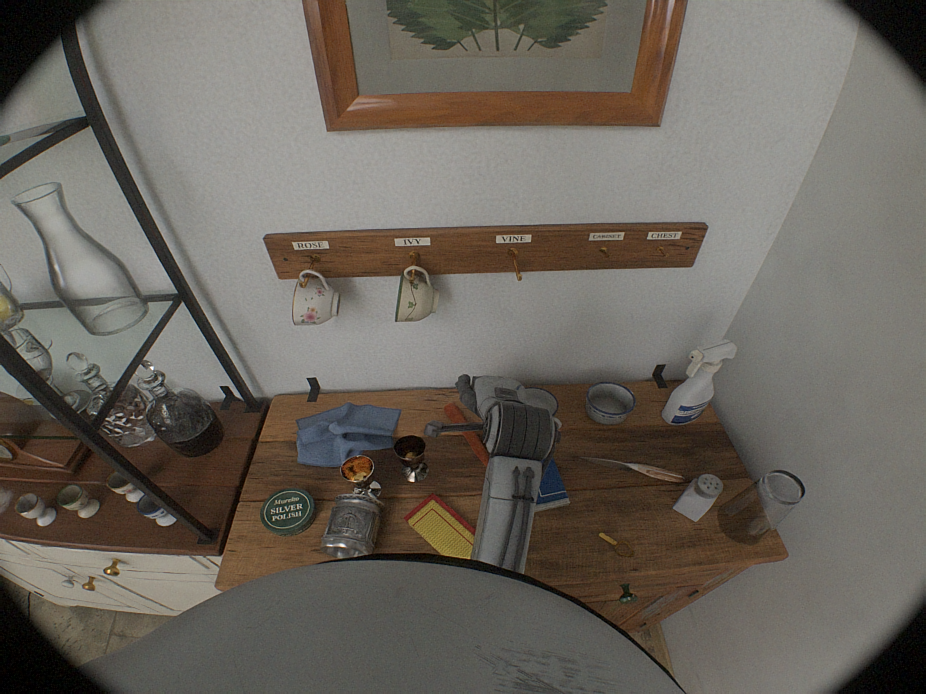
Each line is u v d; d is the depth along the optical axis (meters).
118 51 0.473
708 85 0.547
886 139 0.487
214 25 0.468
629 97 0.547
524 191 0.657
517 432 0.505
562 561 0.688
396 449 0.757
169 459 0.853
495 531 0.493
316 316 0.681
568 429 0.888
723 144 0.609
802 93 0.551
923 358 0.471
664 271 0.779
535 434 0.506
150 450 0.869
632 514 0.746
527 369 0.961
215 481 0.818
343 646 0.060
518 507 0.498
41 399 0.427
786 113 0.573
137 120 0.542
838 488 0.608
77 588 1.024
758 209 0.690
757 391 0.805
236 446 0.880
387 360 0.920
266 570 0.675
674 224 0.695
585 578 0.668
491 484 0.502
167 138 0.565
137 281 0.739
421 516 0.734
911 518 0.477
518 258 0.725
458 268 0.734
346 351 0.894
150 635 0.072
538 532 0.726
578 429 0.888
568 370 0.970
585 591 0.774
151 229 0.619
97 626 1.226
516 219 0.691
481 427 0.611
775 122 0.584
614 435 0.872
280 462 0.830
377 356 0.909
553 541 0.713
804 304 0.675
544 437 0.506
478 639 0.064
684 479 0.786
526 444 0.506
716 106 0.568
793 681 0.645
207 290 0.763
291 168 0.612
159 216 0.652
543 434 0.507
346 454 0.818
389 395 0.956
